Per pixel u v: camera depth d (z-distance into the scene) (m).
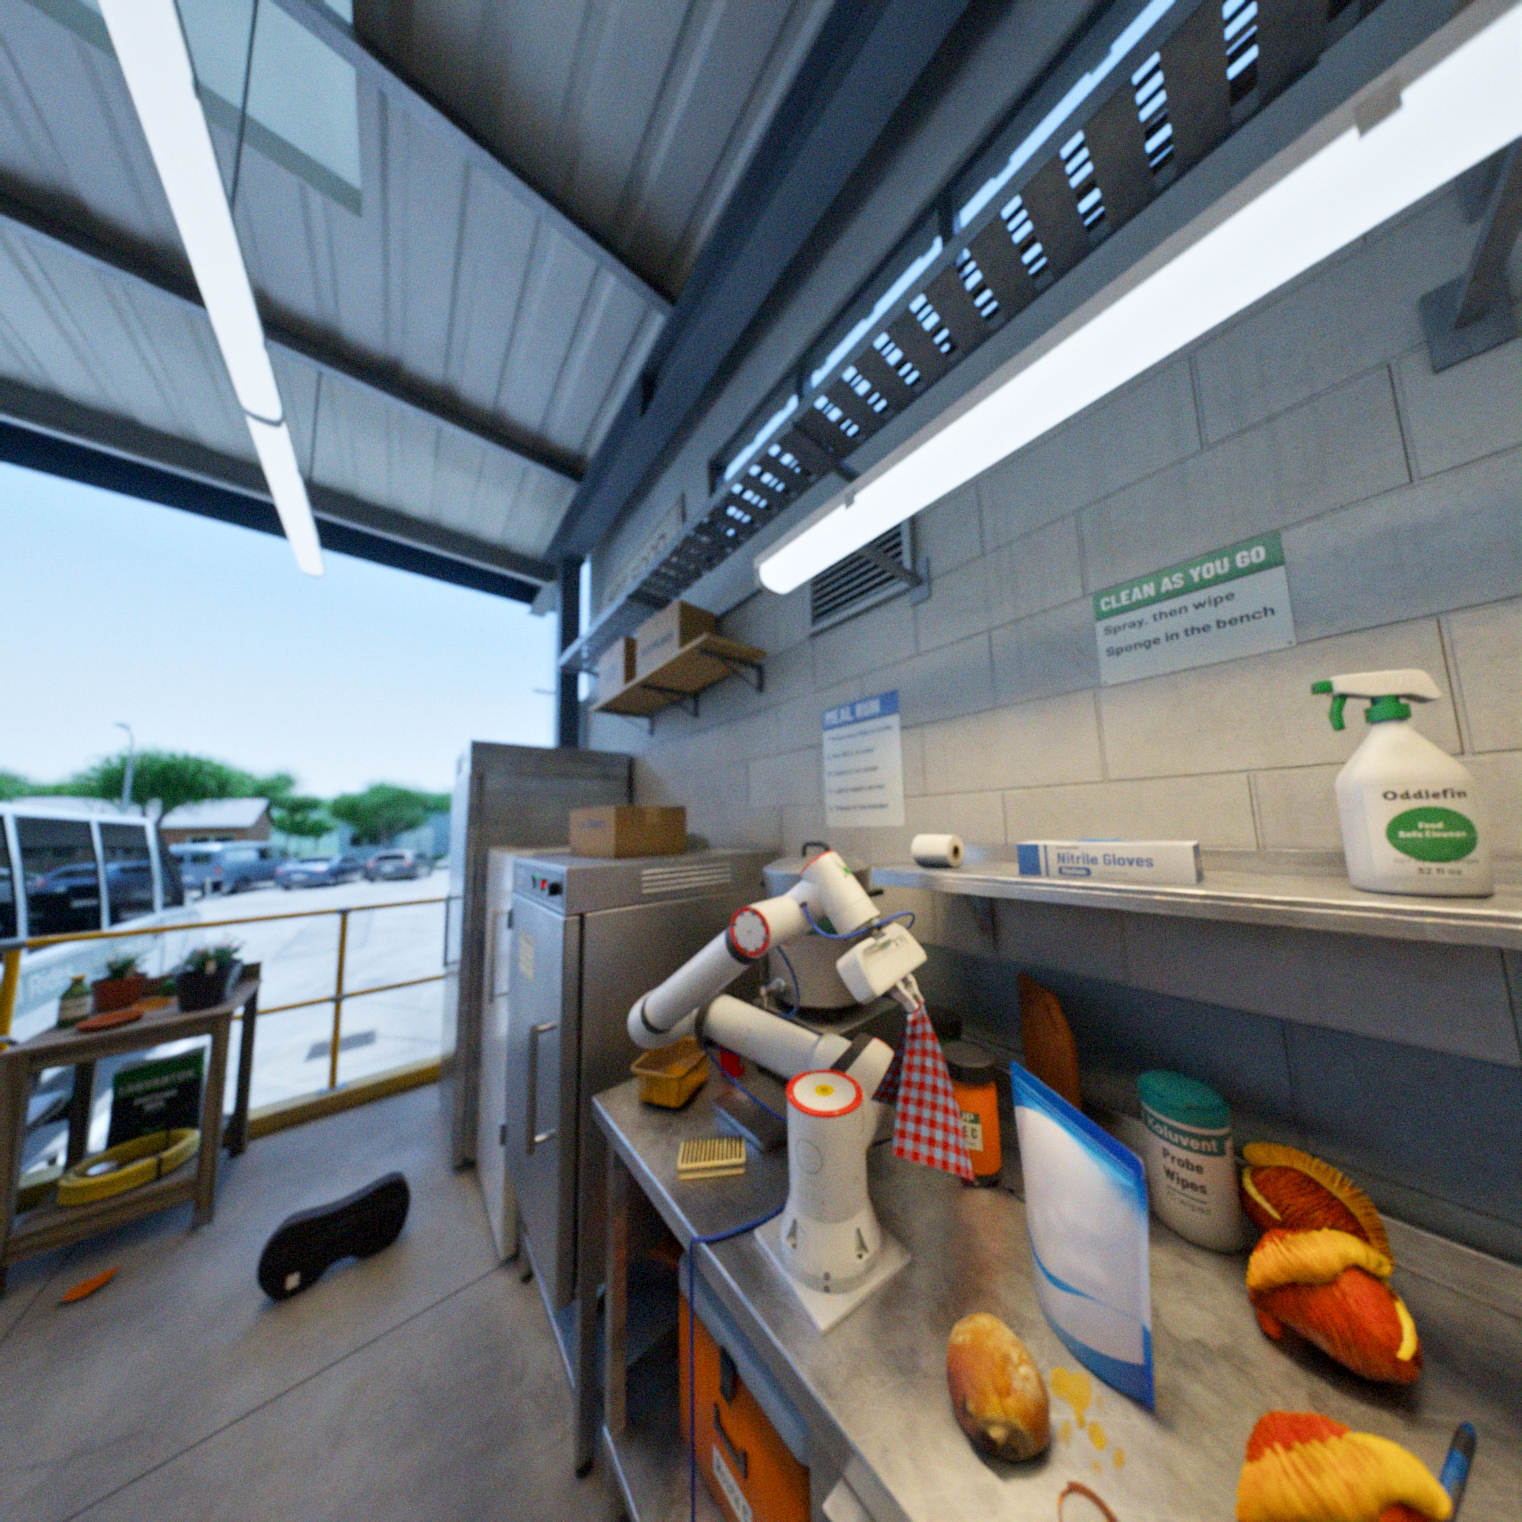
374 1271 1.533
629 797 2.706
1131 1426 0.451
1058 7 1.099
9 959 1.891
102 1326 1.383
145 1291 1.487
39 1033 1.654
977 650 1.099
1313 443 0.701
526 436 2.901
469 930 2.062
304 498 1.935
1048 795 0.964
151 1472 1.059
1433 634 0.611
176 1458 1.082
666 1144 0.871
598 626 2.505
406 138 1.653
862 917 0.729
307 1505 1.000
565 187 1.793
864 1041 0.819
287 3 1.295
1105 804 0.886
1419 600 0.621
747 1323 0.576
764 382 1.971
